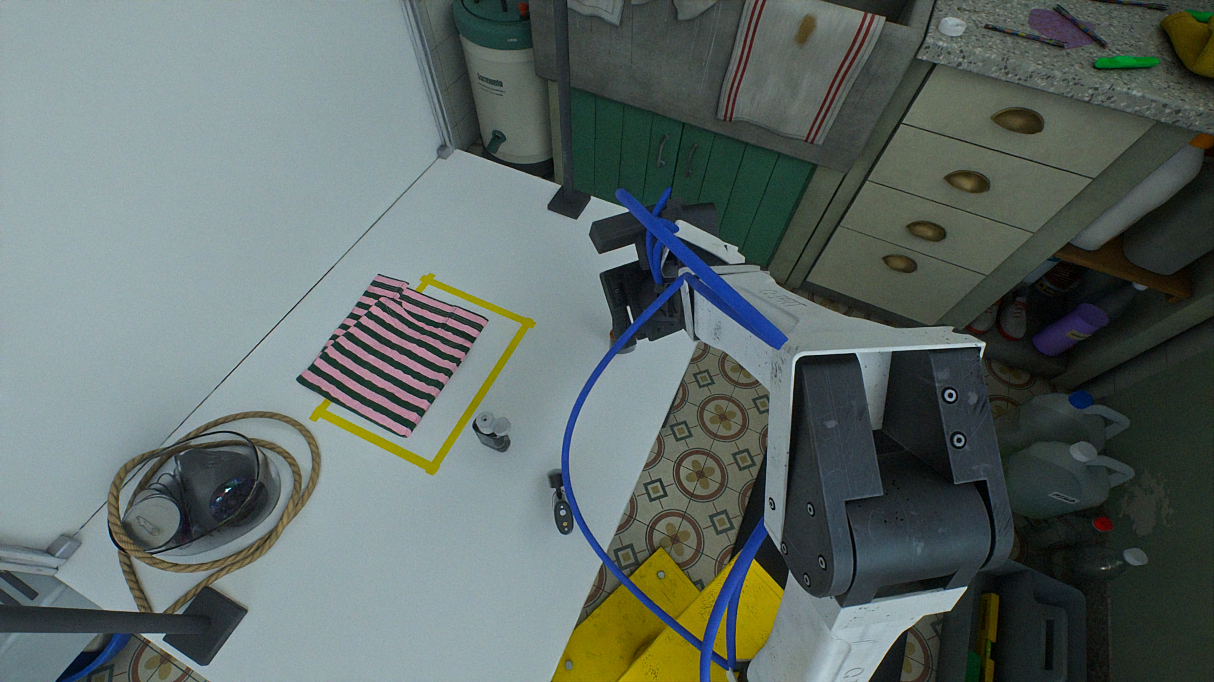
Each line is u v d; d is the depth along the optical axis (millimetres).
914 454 251
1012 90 1041
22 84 423
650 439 682
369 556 600
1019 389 1596
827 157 1282
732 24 1137
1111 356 1435
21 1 405
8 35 406
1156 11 1073
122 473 570
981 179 1197
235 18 552
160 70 508
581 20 1289
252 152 626
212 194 601
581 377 728
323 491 638
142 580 582
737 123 1319
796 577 258
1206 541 1054
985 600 1262
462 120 2022
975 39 1001
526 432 683
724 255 486
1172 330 1299
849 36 1049
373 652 551
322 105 691
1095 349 1475
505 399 708
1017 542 1359
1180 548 1098
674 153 1531
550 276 821
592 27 1291
